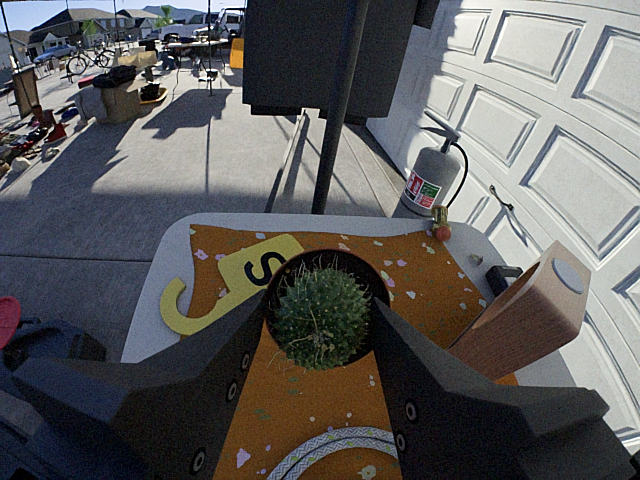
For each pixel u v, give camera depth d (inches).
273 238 11.21
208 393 2.09
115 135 78.39
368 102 22.84
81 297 33.35
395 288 10.40
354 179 74.18
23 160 54.94
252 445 5.56
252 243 10.97
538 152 32.56
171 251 9.91
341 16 16.46
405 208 44.69
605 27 15.92
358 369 7.69
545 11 23.97
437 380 2.08
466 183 51.61
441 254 12.42
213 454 2.19
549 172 30.95
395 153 85.62
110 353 28.74
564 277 5.09
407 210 44.44
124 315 33.51
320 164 19.39
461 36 45.83
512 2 29.51
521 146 36.37
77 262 37.85
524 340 5.06
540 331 4.64
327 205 62.47
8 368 17.31
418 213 43.18
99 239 42.93
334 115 16.22
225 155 74.08
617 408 16.50
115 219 47.73
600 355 21.11
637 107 15.46
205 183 61.92
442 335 8.98
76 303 32.33
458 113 51.88
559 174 29.16
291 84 20.81
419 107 68.31
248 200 59.25
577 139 25.35
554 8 22.20
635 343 16.50
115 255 41.16
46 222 42.70
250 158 74.50
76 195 51.11
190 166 67.08
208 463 2.06
